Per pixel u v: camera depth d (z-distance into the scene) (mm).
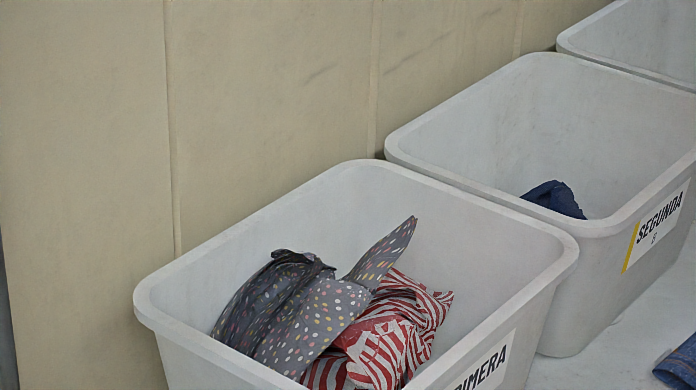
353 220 1415
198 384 1167
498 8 1651
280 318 1304
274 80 1319
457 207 1347
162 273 1202
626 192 1658
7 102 1040
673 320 1508
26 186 1088
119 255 1214
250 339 1227
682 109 1578
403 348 1195
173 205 1264
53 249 1140
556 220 1308
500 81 1604
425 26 1522
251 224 1283
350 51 1413
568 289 1367
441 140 1526
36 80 1057
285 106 1349
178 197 1258
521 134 1680
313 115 1397
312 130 1405
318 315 1206
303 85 1363
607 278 1397
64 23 1061
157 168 1216
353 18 1396
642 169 1634
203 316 1253
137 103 1164
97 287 1204
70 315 1187
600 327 1460
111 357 1256
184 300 1225
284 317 1255
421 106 1577
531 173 1719
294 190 1344
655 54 1957
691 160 1428
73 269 1170
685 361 1400
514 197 1345
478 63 1657
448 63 1595
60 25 1058
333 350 1297
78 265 1173
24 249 1111
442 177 1382
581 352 1448
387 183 1396
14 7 1013
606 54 1823
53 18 1049
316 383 1221
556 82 1673
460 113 1546
